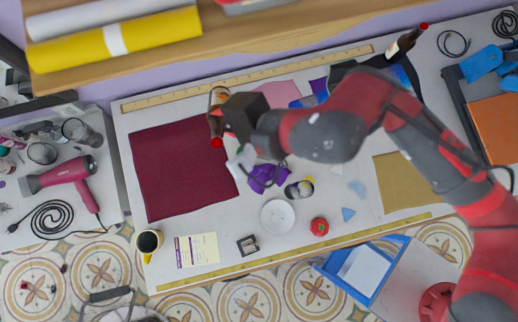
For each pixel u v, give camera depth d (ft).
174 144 4.029
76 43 1.871
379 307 3.754
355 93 1.779
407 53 4.288
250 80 4.200
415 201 3.917
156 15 1.915
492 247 1.906
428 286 3.795
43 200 4.194
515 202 1.905
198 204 3.909
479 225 1.962
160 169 3.992
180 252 3.814
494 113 3.762
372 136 4.075
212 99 2.793
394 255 6.547
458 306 1.867
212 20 2.083
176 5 1.991
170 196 3.928
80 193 4.074
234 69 4.351
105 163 4.285
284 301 6.389
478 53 3.799
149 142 4.030
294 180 3.974
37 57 1.863
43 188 4.129
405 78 4.209
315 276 6.477
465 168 1.856
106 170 4.267
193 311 6.359
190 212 3.899
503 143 3.693
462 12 4.404
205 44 2.052
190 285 3.750
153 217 3.886
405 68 4.247
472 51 4.292
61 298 6.409
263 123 2.031
